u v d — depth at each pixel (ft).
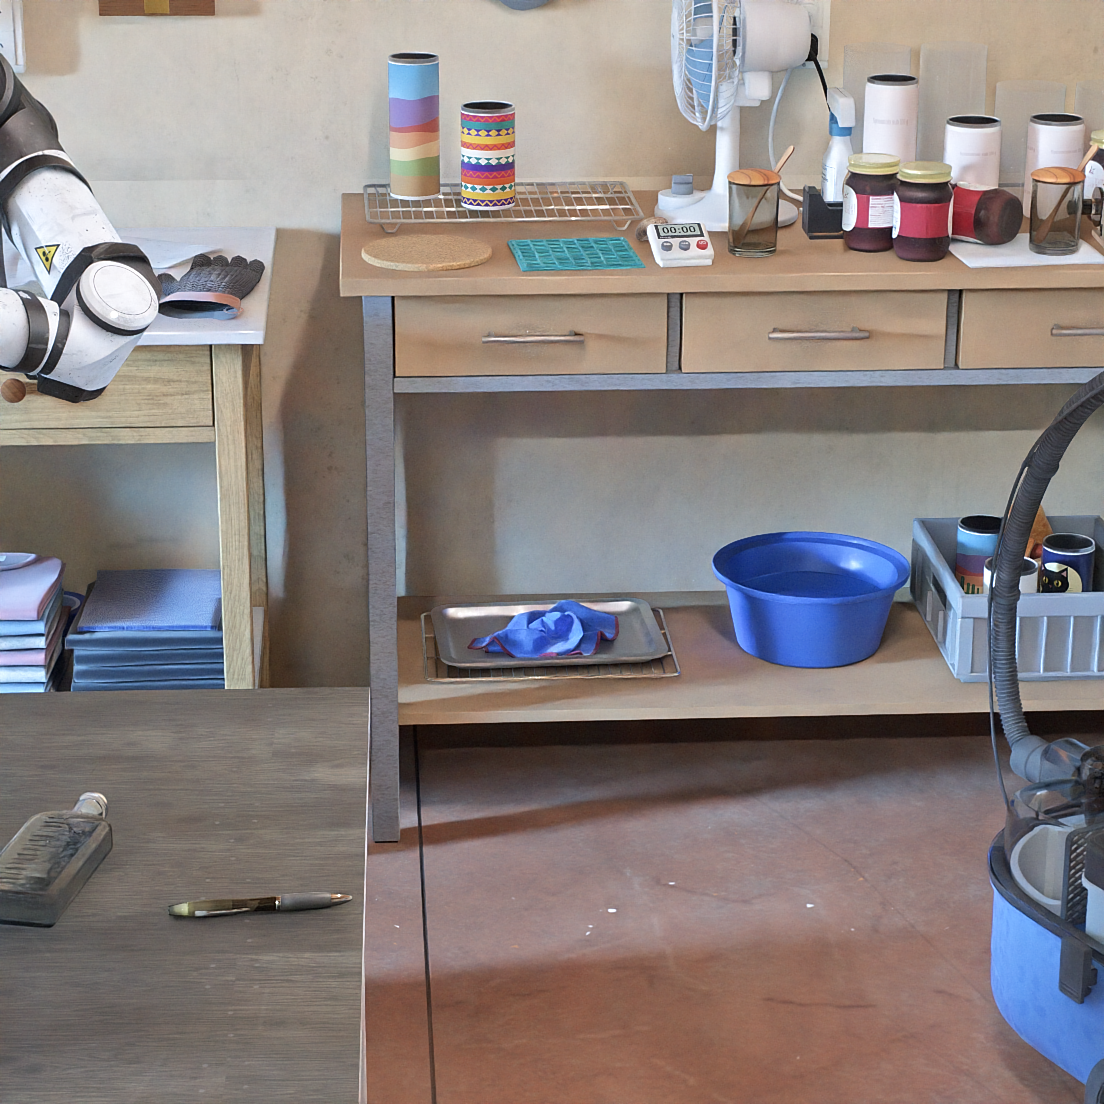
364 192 13.344
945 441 14.343
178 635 12.752
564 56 13.532
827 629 13.257
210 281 12.230
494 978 11.776
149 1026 6.609
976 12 13.600
